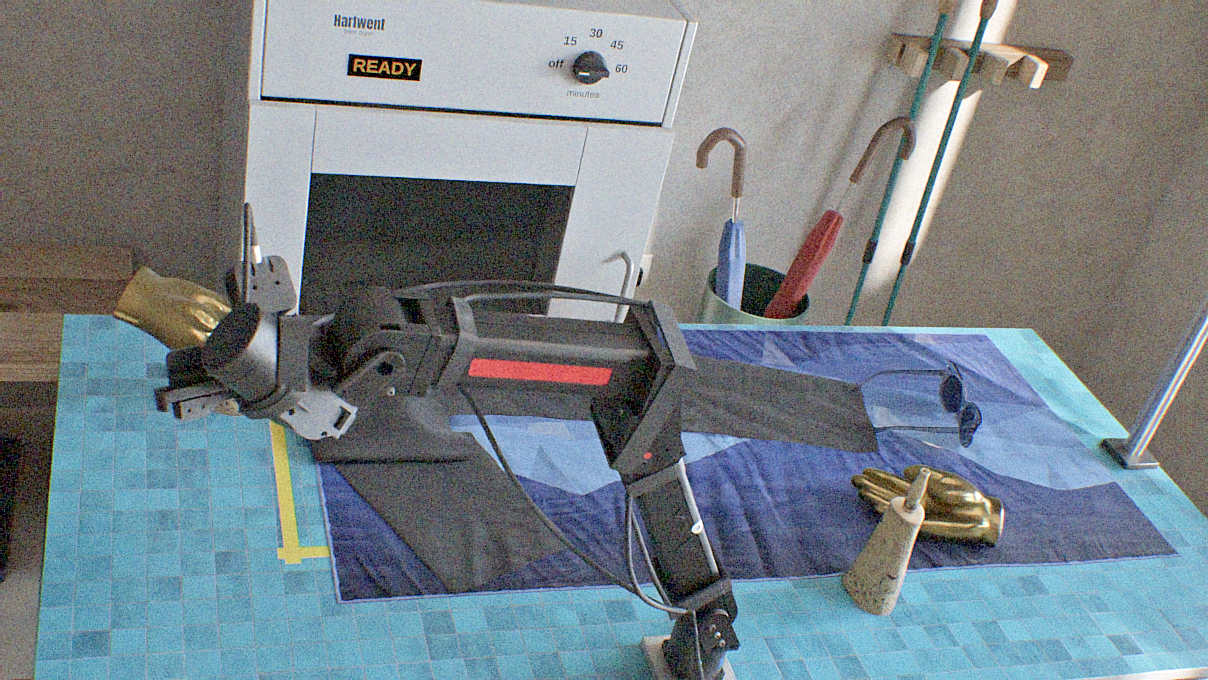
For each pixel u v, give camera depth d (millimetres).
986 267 2914
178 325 1133
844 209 2709
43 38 2072
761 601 1495
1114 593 1635
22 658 2090
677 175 2548
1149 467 1881
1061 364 2090
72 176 2220
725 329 1971
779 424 1788
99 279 2200
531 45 1801
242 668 1270
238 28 1875
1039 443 1883
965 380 1988
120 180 2247
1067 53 2625
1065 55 2581
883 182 2694
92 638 1264
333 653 1308
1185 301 2865
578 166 1912
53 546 1351
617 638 1402
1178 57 2707
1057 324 3085
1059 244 2933
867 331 2054
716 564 1283
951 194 2762
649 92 1895
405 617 1367
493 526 1505
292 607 1347
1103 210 2907
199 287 1193
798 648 1444
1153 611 1621
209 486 1471
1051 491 1790
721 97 2470
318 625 1334
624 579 1478
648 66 1869
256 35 1690
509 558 1466
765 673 1403
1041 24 2566
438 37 1758
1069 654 1524
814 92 2519
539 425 1683
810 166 2621
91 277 2200
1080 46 2623
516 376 1040
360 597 1376
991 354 2069
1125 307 3038
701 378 1843
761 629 1457
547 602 1426
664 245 2640
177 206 2304
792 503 1654
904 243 2808
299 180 1805
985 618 1547
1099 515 1765
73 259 2233
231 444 1537
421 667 1316
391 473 1546
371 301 1002
